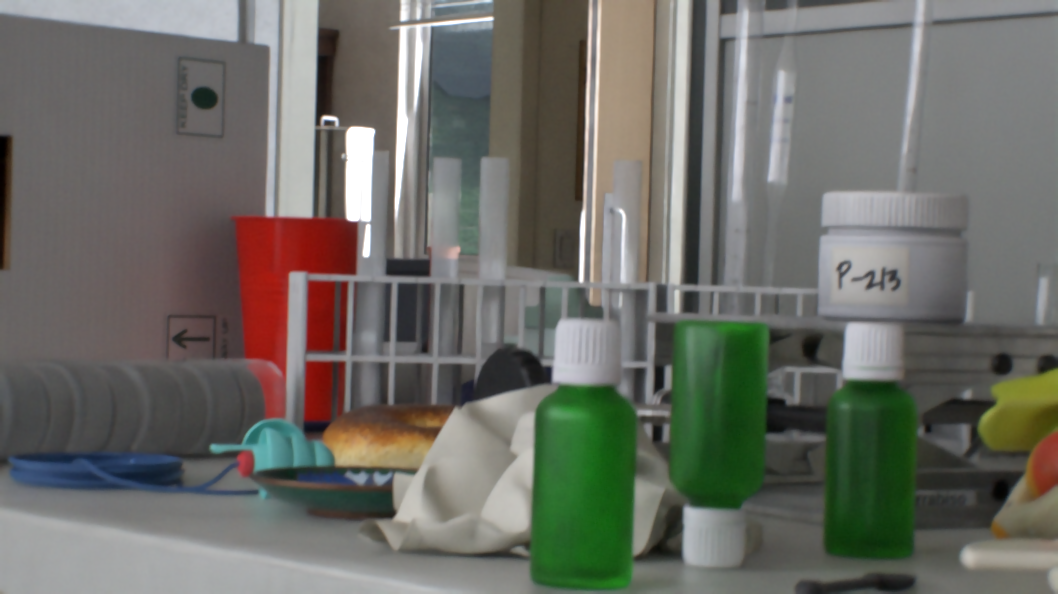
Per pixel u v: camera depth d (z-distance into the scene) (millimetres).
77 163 1627
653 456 926
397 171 10394
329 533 955
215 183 1715
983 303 1577
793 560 908
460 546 883
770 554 926
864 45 1655
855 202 1093
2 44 1581
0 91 1581
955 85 1596
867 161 1652
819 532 1015
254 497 1099
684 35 5697
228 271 1726
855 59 1661
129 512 1017
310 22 5032
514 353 1034
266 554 855
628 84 5686
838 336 1220
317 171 9909
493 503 902
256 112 1740
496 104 7754
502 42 7735
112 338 1653
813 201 1688
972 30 1586
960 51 1593
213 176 1713
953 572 885
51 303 1615
